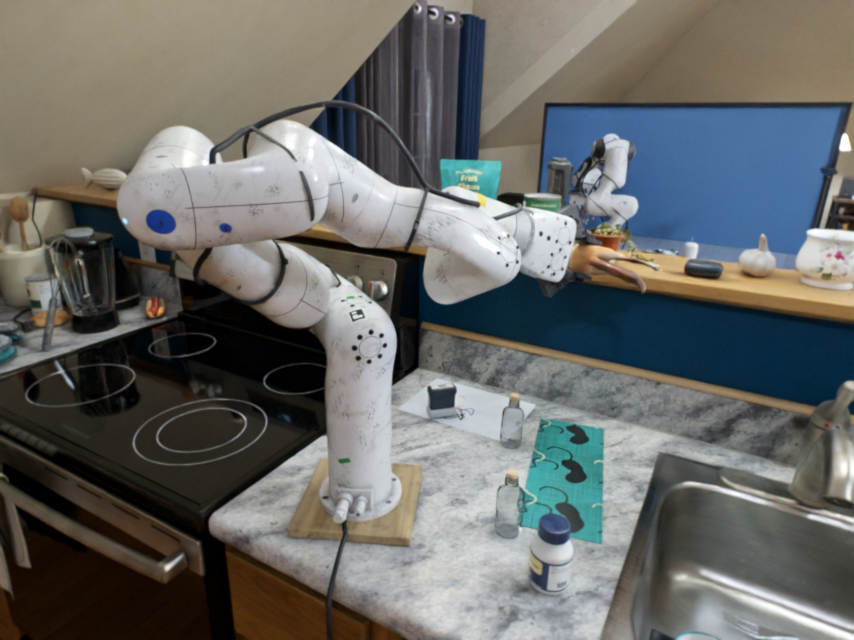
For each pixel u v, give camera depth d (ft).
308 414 3.646
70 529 2.995
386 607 2.274
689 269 3.274
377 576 2.409
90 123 5.930
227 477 3.007
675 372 3.482
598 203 9.177
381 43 11.932
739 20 17.317
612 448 3.374
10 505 3.521
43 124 5.567
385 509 2.691
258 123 1.896
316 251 4.336
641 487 3.025
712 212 11.800
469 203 2.138
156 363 4.340
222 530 2.710
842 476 2.229
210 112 6.973
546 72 13.945
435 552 2.546
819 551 2.849
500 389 4.066
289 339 4.708
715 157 11.505
